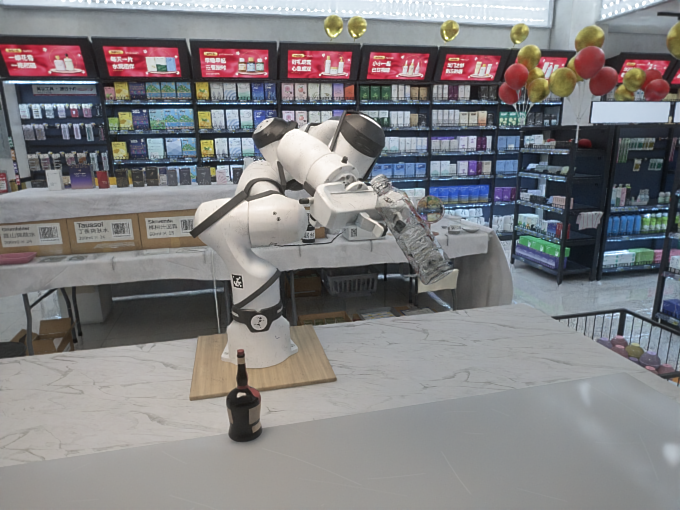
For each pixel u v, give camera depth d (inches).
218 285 169.80
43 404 37.66
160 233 105.48
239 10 202.00
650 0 198.53
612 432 32.74
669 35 110.83
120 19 192.79
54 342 117.35
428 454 30.86
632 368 41.82
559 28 230.41
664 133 182.35
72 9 187.12
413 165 221.81
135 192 102.30
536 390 38.37
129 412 36.38
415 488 27.87
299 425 34.25
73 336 127.33
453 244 115.22
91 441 32.89
